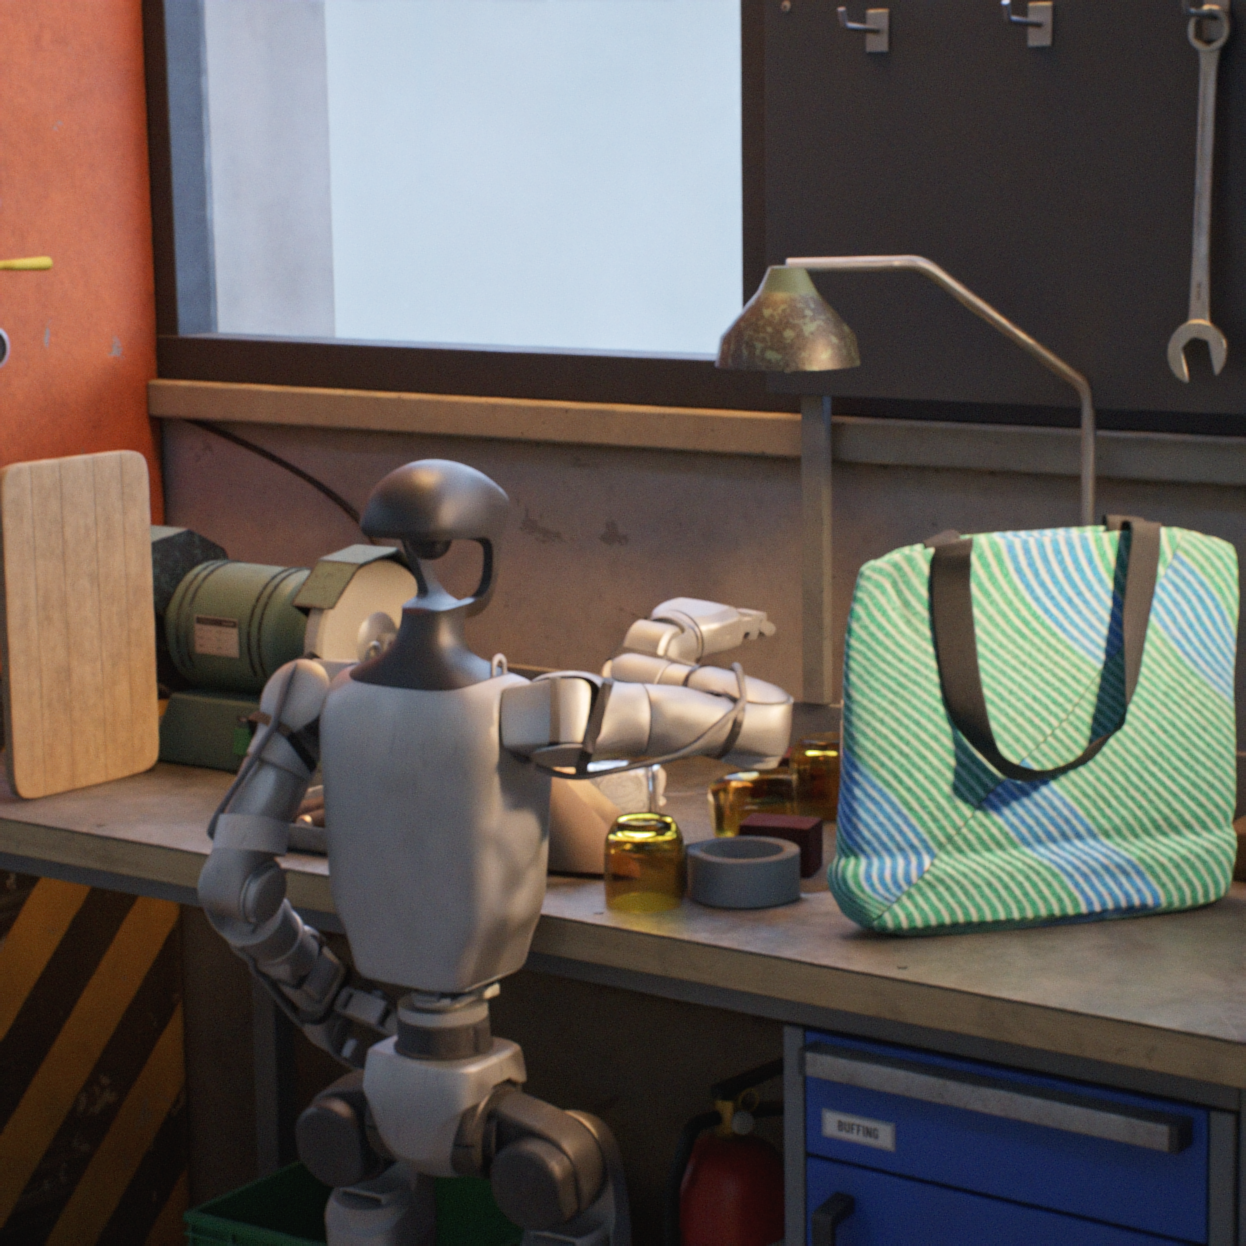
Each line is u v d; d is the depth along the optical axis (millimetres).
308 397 3940
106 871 3316
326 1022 3064
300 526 4028
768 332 3040
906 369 3341
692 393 3601
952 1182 2706
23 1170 4055
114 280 4052
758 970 2758
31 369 3946
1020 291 3243
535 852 2805
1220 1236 2554
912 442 3405
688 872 2950
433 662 2762
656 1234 3831
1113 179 3161
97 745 3498
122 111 4040
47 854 3309
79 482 3442
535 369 3737
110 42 4013
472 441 3832
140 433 4113
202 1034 4273
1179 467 3214
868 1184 2761
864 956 2736
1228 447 3178
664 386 3624
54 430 3987
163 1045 4250
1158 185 3132
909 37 3282
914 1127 2722
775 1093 3689
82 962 4109
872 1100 2745
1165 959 2716
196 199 4108
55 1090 4090
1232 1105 2535
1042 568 2789
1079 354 3212
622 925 2853
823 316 3060
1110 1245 2618
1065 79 3178
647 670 2849
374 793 2786
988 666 2780
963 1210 2703
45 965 4055
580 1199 2800
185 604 3585
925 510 3448
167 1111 4268
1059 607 2798
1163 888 2849
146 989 4213
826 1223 2743
